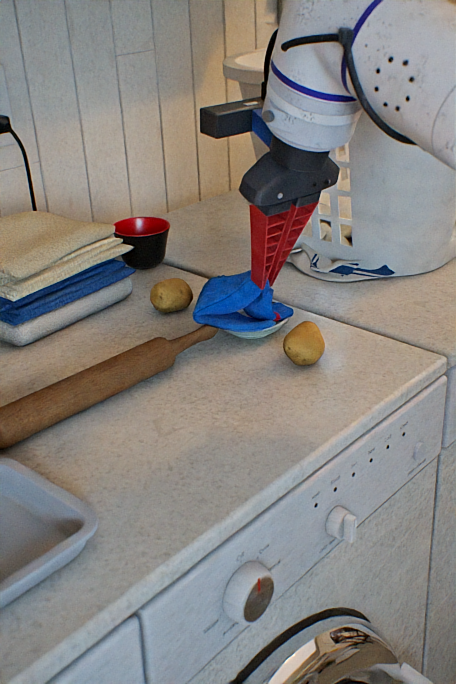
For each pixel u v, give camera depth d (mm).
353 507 861
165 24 1462
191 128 1578
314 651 821
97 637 607
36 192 1355
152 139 1511
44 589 631
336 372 914
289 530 773
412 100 659
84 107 1381
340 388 883
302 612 848
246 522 717
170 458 776
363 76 692
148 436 810
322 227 1260
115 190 1479
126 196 1502
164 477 750
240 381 902
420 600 1091
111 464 770
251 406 855
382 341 978
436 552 1088
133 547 668
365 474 861
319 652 823
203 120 860
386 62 670
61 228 1064
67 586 633
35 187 1351
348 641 860
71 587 632
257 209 872
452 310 1049
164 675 683
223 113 845
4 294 953
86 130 1396
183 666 701
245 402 862
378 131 1034
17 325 972
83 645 598
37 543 671
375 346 967
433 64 644
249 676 784
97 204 1457
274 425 821
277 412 843
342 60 705
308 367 926
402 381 893
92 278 1050
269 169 834
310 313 1054
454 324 1014
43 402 809
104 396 858
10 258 969
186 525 690
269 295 967
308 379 902
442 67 640
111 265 1082
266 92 886
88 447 797
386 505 932
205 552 682
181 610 676
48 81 1317
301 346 909
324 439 797
